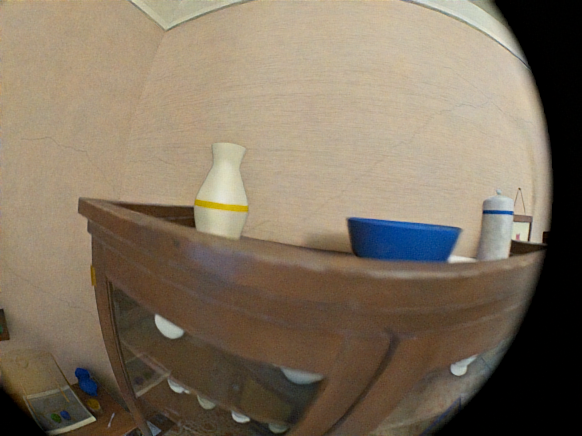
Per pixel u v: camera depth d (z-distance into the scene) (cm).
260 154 64.7
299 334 15.4
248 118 67.8
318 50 59.3
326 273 13.2
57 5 31.4
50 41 38.9
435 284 9.0
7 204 36.4
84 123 69.4
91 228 30.6
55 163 58.3
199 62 81.7
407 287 10.2
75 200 69.4
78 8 42.9
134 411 26.6
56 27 38.0
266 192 62.5
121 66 80.5
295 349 15.3
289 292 14.1
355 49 53.4
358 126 52.5
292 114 61.5
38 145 49.2
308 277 13.7
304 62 61.2
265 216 61.8
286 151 61.2
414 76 43.6
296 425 12.5
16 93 33.1
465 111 33.5
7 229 35.6
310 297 13.4
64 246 62.9
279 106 63.6
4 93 27.3
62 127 59.0
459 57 31.4
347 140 53.7
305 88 60.4
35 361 24.4
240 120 69.0
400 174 45.9
